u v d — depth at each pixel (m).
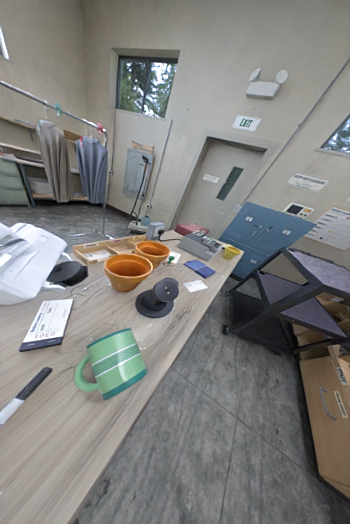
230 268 0.854
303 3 1.174
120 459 0.645
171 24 1.581
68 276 0.278
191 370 1.029
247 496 0.654
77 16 1.914
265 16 1.284
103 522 0.525
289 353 1.207
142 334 0.374
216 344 1.257
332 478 0.680
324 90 1.318
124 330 0.299
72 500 0.176
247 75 1.494
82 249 0.566
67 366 0.280
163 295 0.381
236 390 1.001
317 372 1.068
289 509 0.656
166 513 0.571
